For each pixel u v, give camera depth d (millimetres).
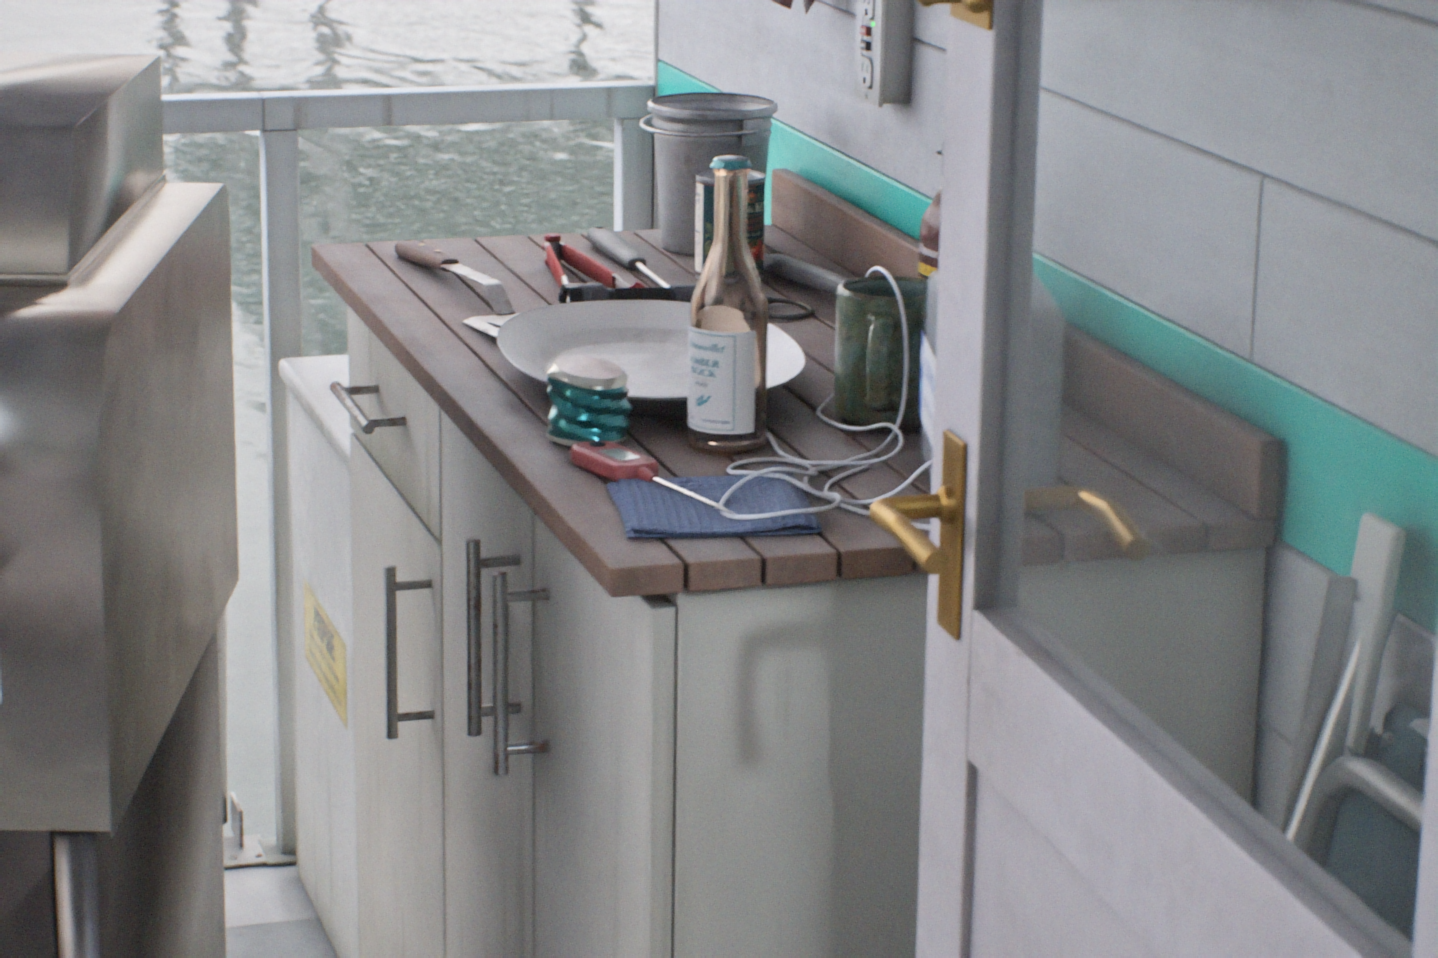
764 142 3275
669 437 2599
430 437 2976
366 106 3823
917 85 3075
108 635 2334
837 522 2374
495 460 2575
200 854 2851
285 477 3914
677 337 2897
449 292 3106
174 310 2594
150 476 2496
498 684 2585
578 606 2489
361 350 3271
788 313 3041
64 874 2373
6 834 2366
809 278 3098
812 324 2998
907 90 3091
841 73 3279
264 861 4021
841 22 3269
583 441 2556
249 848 4060
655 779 2324
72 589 2311
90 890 2376
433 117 3850
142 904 2565
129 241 2592
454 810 2984
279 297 3853
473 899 2930
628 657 2357
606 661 2418
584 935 2540
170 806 2690
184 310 2642
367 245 3325
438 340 2913
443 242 3335
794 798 2359
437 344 2898
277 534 3930
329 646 3660
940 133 3026
